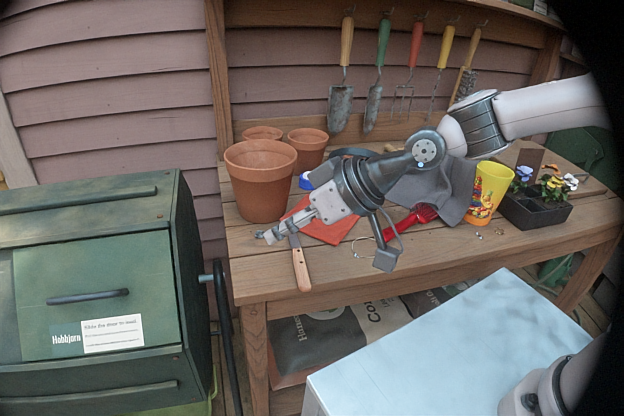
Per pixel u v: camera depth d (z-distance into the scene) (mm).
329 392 389
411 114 995
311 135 838
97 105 820
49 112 795
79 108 811
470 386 387
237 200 639
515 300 505
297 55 864
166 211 528
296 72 900
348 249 586
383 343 447
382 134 1018
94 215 518
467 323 471
